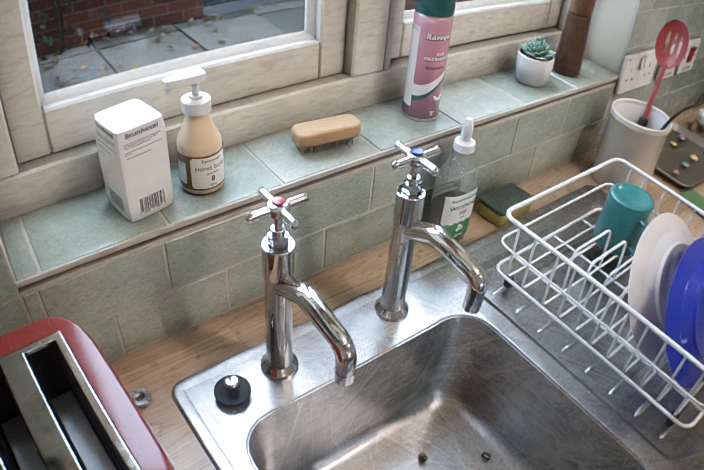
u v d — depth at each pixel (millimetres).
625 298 884
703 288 671
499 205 991
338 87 864
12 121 621
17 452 495
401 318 816
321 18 802
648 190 1118
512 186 1037
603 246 930
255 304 829
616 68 1107
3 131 602
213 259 742
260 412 692
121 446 440
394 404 867
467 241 961
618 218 889
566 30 1029
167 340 768
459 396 913
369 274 889
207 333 783
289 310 671
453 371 894
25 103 620
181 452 645
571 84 1046
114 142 605
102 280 655
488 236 967
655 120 1079
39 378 526
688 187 1116
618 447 680
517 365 795
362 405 812
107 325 695
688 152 1255
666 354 723
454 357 878
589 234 1002
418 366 850
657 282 701
